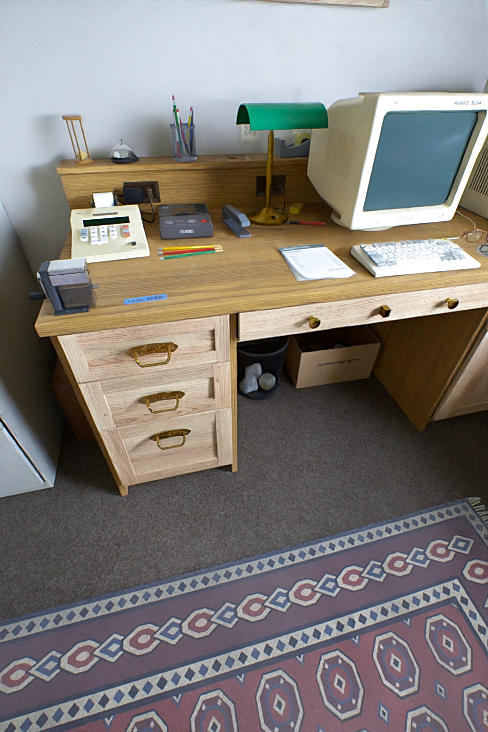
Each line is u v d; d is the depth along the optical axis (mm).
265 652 894
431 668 876
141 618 945
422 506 1204
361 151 875
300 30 1093
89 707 813
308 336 1827
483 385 1311
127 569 1041
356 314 902
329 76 1190
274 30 1078
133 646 899
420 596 994
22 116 1063
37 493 1218
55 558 1060
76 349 764
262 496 1223
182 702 822
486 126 903
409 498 1226
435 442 1410
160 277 865
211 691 837
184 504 1196
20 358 1135
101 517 1158
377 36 1151
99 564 1050
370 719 806
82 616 946
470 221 1216
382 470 1309
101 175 1117
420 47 1201
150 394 917
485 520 1170
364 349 1554
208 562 1059
